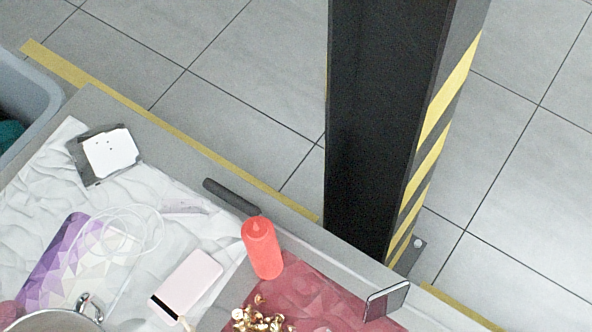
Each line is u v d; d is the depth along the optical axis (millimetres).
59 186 1259
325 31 2518
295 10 2573
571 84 2375
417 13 1030
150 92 2405
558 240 2087
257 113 2348
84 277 1166
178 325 1123
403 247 1970
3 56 1496
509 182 2191
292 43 2494
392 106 1290
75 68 2469
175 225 1214
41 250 1196
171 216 1223
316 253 1183
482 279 2034
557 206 2144
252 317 1120
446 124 1350
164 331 1119
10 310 1073
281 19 2553
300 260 1175
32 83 1471
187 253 1187
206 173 1266
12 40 2550
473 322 1114
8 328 947
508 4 2565
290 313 1130
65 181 1264
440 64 943
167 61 2471
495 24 2517
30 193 1253
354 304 1133
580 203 2146
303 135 2299
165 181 1257
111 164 1264
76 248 1194
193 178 1262
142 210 1230
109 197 1245
